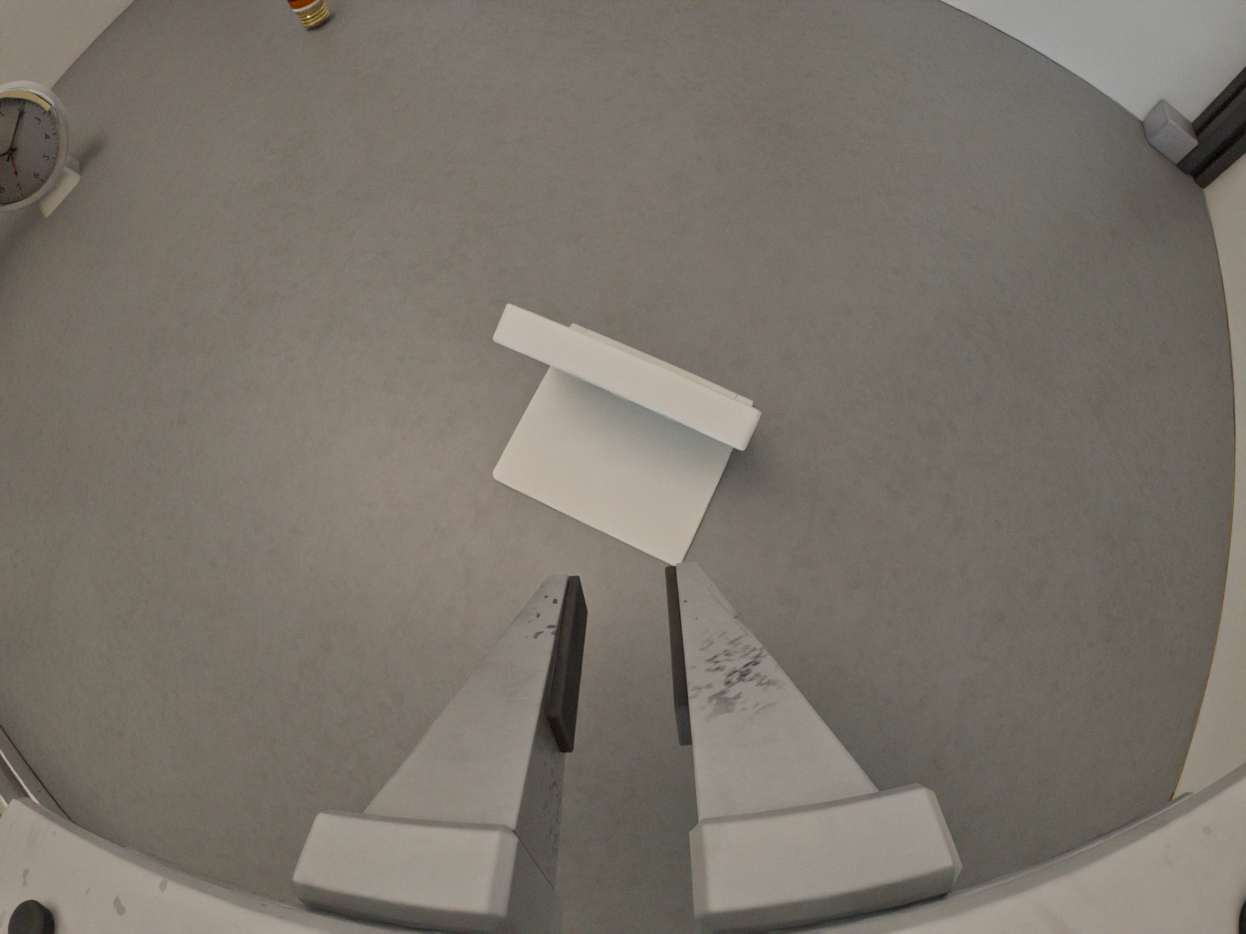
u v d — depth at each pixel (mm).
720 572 226
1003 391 242
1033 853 190
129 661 216
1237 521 218
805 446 237
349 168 279
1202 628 210
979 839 194
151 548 230
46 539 231
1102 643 212
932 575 223
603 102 285
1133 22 229
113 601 223
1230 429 236
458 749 62
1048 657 212
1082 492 230
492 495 234
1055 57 309
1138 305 255
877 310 252
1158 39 225
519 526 231
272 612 223
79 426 247
